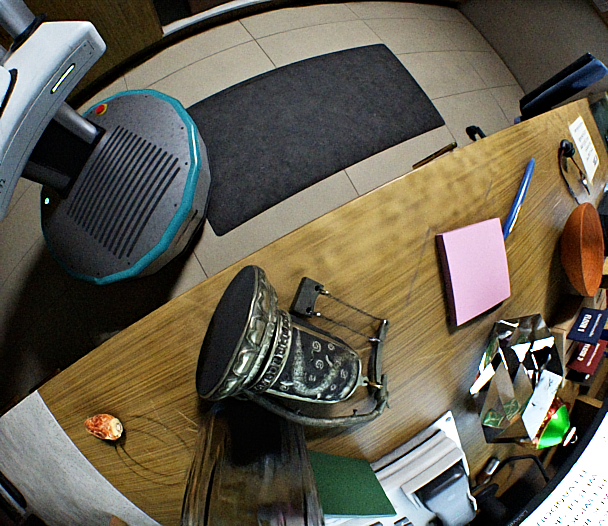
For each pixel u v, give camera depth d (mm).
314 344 136
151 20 577
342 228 184
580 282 181
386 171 992
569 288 240
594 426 148
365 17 971
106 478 152
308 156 937
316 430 185
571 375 201
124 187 597
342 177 964
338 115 951
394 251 190
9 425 121
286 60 917
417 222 193
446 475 155
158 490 163
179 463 167
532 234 219
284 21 906
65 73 157
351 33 959
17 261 725
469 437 214
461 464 165
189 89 859
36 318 756
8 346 698
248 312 108
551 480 141
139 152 600
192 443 170
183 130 619
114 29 496
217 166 888
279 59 912
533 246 220
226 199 897
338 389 140
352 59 956
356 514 115
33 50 104
